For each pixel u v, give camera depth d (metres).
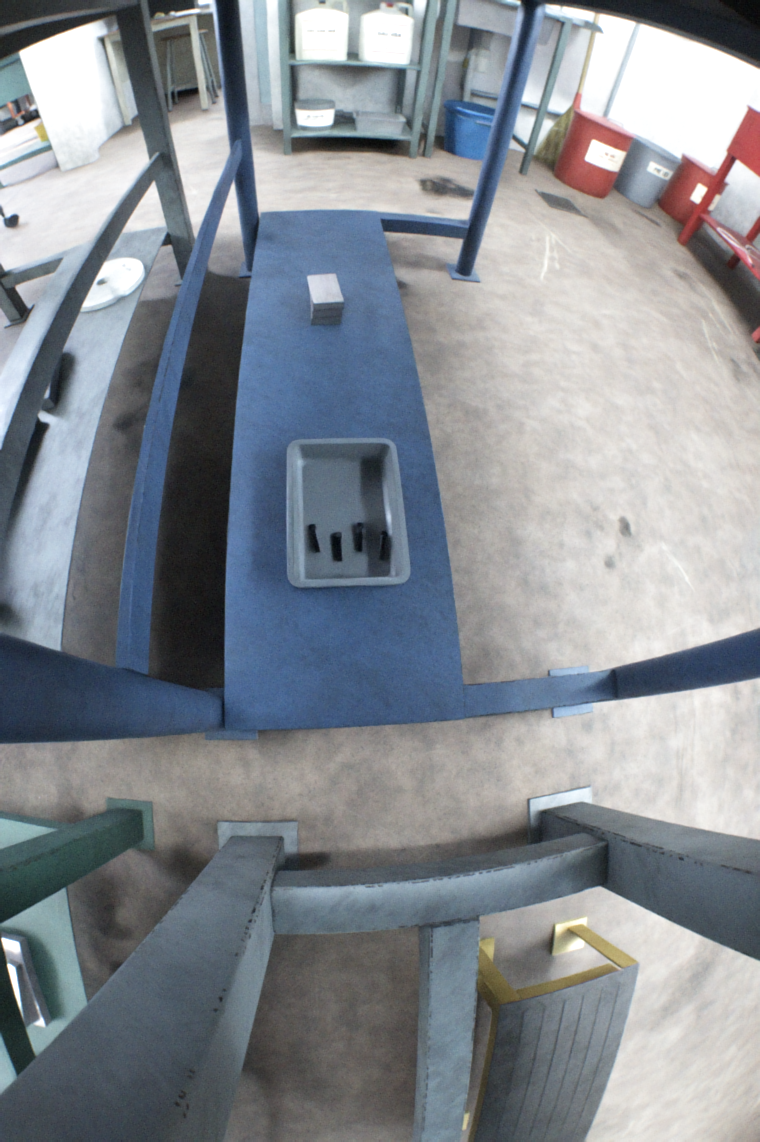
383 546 0.530
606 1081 0.300
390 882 0.403
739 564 0.728
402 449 0.582
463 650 0.673
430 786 0.615
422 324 0.873
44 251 1.023
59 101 0.898
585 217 1.143
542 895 0.392
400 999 0.511
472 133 1.114
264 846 0.524
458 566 0.711
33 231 1.087
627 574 0.714
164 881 0.564
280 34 0.653
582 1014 0.350
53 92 0.835
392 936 0.546
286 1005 0.506
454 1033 0.340
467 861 0.440
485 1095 0.315
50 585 0.521
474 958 0.372
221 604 0.687
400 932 0.548
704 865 0.253
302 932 0.384
